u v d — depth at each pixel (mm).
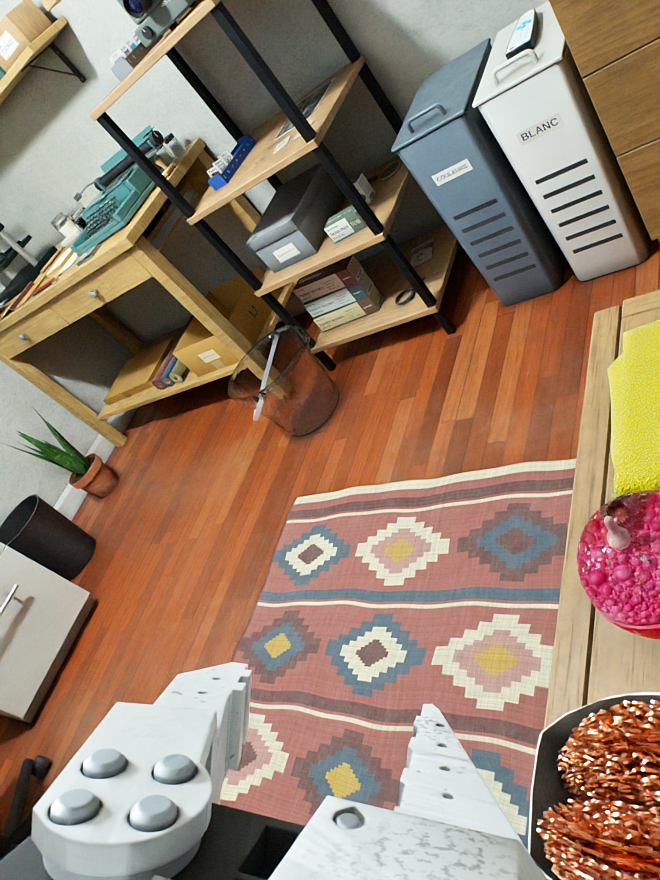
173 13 1505
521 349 1729
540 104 1390
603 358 421
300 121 1550
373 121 1976
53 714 2073
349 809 91
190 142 2235
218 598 1899
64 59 2114
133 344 3235
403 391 1948
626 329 422
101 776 88
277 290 2523
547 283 1770
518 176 1551
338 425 2056
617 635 307
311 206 1953
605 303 1635
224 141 2191
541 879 84
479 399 1713
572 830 182
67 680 2144
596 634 314
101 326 3228
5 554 2088
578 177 1499
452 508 1533
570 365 1580
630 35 1209
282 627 1649
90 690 2025
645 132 1339
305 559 1754
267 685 1560
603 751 195
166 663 1866
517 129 1448
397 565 1532
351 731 1332
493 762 1117
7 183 2664
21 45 1933
